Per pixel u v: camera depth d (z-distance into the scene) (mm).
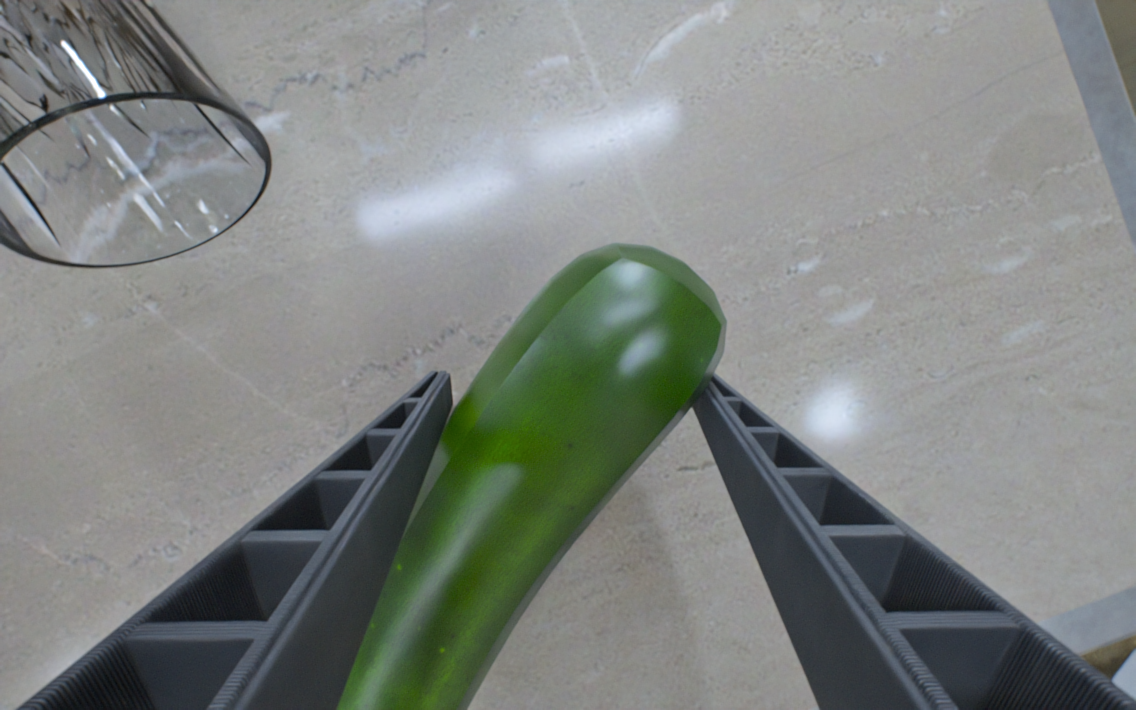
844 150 179
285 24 176
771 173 179
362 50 176
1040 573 182
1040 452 181
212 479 177
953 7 179
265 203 176
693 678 180
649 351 92
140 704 52
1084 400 181
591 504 106
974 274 180
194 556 177
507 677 179
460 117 177
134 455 176
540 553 107
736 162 178
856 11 178
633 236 178
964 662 54
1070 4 181
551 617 179
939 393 180
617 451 100
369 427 93
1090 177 180
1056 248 180
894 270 180
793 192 179
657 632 180
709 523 180
